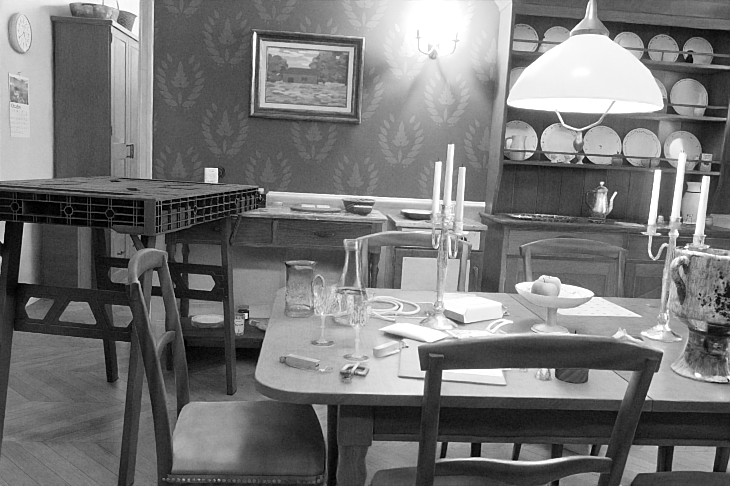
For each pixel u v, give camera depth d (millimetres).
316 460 1660
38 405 2975
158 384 1571
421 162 3959
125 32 5321
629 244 3619
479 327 1884
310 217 3454
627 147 3994
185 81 3776
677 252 1536
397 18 3827
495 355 1100
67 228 4818
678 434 1473
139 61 3740
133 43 5616
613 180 4040
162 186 2727
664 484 1610
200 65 3771
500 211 4008
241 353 3894
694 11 3697
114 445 2626
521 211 4019
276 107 3816
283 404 1959
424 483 1191
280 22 3775
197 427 1773
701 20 3720
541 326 1876
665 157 4048
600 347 1124
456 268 3590
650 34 3932
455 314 1933
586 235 3590
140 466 2468
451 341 1108
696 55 3952
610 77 1605
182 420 1845
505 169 3973
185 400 1959
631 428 1209
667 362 1642
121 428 2785
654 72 3966
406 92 3892
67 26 4967
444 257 1830
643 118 3955
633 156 3807
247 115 3833
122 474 2287
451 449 2762
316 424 1873
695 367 1528
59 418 2850
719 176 3864
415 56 3867
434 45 3844
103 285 3141
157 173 3836
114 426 2801
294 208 3605
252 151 3864
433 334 1711
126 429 2293
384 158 3936
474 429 1429
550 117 3951
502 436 1433
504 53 3729
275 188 3907
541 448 2821
